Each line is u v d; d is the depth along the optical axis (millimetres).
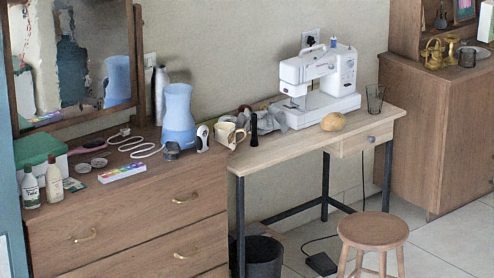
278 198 4930
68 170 3778
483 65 4898
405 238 4111
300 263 4777
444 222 5114
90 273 3713
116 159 3861
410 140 5043
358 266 4412
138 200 3745
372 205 5284
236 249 4464
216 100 4460
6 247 3384
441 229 5051
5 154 3263
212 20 4292
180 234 3939
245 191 4768
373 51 5015
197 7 4217
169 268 3963
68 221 3568
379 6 4934
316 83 4816
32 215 3466
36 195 3492
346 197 5254
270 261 4505
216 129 4100
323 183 5040
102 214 3657
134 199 3731
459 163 5001
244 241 4189
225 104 4502
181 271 4010
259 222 4816
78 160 3845
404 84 4966
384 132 4507
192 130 3940
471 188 5148
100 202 3633
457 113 4849
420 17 4842
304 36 4661
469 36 5271
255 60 4528
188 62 4287
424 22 5099
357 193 5301
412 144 5040
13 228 3379
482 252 4844
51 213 3487
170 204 3853
